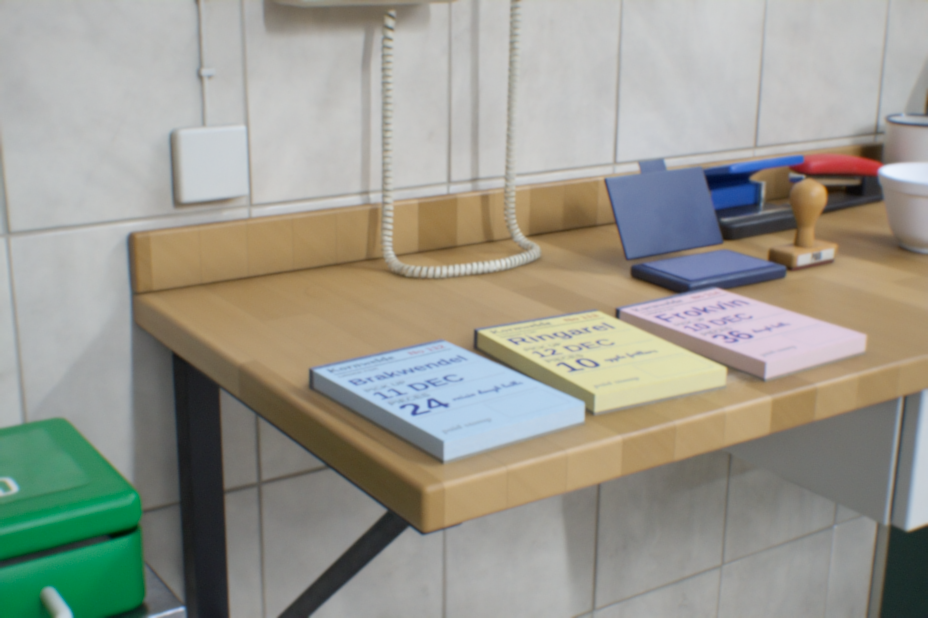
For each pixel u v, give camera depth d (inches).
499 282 42.51
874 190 55.60
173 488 43.62
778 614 64.46
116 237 40.31
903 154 55.82
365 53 43.63
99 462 34.11
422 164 46.02
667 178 45.07
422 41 44.77
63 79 38.19
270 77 41.89
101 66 38.72
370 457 28.78
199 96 40.70
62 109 38.39
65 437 35.72
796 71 55.55
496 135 47.51
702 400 32.17
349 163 44.33
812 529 64.31
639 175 44.45
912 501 37.68
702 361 33.36
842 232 50.16
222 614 44.38
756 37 53.72
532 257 44.89
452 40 45.43
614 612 57.61
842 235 49.67
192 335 36.99
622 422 30.68
